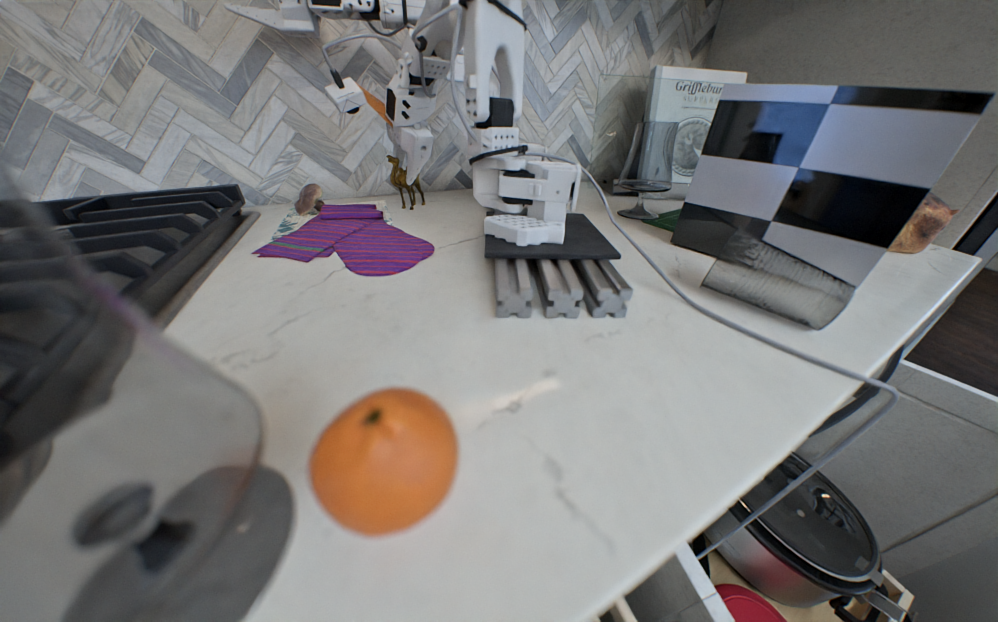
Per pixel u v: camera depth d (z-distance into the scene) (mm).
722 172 328
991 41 367
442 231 414
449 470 111
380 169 552
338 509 95
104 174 393
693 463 143
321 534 113
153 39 351
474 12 230
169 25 352
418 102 368
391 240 369
